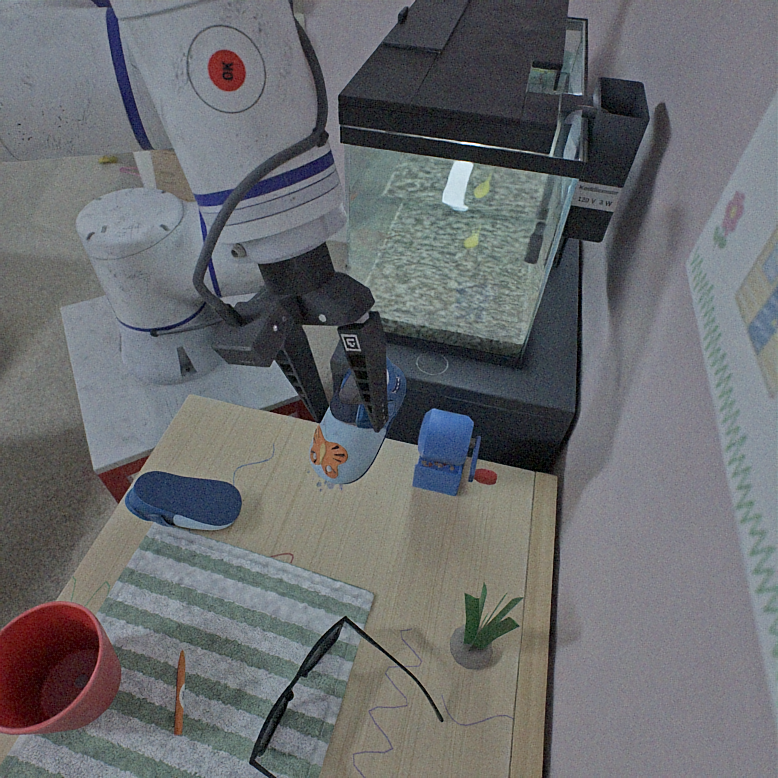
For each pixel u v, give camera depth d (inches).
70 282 76.17
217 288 33.57
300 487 27.98
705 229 11.22
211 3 11.08
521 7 30.09
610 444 21.94
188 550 25.39
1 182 93.56
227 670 22.06
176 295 33.28
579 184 24.00
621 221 28.23
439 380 28.95
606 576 19.02
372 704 21.54
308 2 61.49
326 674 22.08
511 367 29.69
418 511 27.28
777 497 6.96
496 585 24.89
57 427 59.59
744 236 9.38
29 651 20.40
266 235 13.63
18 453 57.20
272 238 13.79
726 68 17.81
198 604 23.75
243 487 27.87
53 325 70.29
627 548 17.59
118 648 22.45
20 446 57.79
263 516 26.83
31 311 71.95
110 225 30.57
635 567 16.58
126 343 36.41
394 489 28.07
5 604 46.97
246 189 12.43
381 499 27.67
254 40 11.69
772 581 6.72
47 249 81.15
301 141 12.80
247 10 11.43
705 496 13.15
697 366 15.19
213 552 25.36
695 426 14.52
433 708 21.06
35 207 88.67
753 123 14.88
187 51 11.45
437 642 23.17
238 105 12.06
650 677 14.00
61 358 66.46
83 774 19.63
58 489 54.53
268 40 11.89
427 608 24.11
